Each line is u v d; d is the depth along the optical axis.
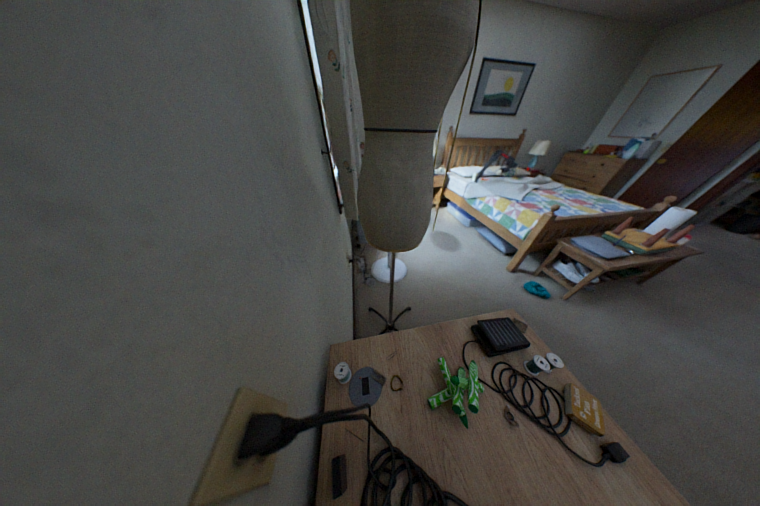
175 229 0.121
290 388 0.251
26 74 0.071
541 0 1.865
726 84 1.946
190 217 0.132
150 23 0.120
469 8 0.244
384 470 0.270
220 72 0.182
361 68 0.311
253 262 0.200
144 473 0.091
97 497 0.076
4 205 0.063
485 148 2.785
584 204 1.713
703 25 2.032
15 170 0.066
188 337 0.121
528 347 0.433
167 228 0.116
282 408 0.216
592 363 1.061
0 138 0.064
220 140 0.171
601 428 0.300
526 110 2.597
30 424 0.063
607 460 0.286
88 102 0.087
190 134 0.140
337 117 0.706
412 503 0.249
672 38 2.231
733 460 0.756
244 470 0.149
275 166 0.285
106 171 0.090
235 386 0.156
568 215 1.475
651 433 0.818
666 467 0.735
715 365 1.069
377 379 0.367
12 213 0.065
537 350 0.428
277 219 0.271
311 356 0.347
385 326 1.227
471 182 2.325
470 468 0.276
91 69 0.089
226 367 0.149
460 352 0.420
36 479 0.063
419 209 0.429
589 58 2.338
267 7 0.328
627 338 1.197
